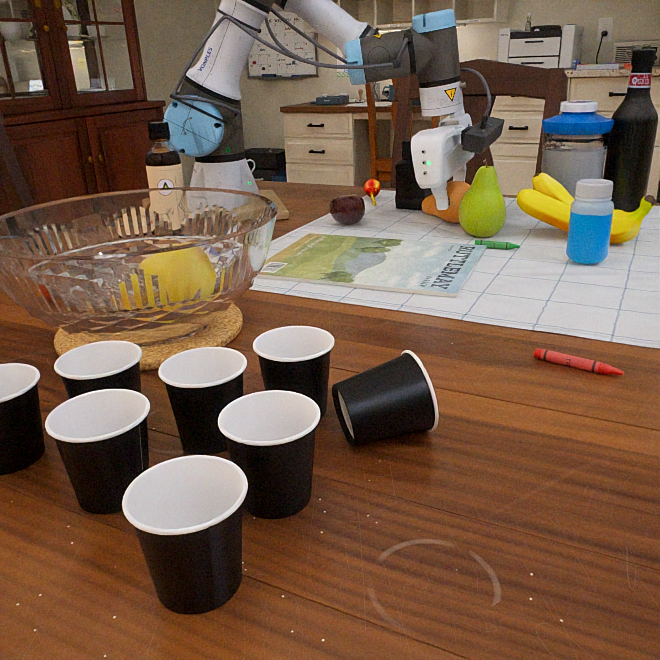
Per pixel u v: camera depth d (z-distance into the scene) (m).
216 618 0.322
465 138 0.917
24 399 0.432
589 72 2.961
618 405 0.499
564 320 0.654
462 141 0.971
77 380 0.447
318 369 0.472
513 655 0.297
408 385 0.441
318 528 0.381
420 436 0.468
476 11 3.643
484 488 0.410
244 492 0.318
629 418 0.481
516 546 0.361
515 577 0.340
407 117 1.646
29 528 0.391
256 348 0.475
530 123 3.190
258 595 0.335
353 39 1.004
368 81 0.947
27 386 0.432
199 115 0.951
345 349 0.612
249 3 0.904
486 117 0.927
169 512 0.351
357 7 3.924
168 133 0.909
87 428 0.424
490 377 0.549
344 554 0.361
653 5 3.274
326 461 0.444
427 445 0.457
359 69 0.926
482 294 0.733
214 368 0.484
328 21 1.001
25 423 0.438
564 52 3.147
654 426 0.469
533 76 1.495
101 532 0.385
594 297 0.710
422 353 0.597
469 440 0.461
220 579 0.321
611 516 0.382
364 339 0.632
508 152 3.289
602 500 0.395
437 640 0.306
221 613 0.325
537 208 0.917
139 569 0.356
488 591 0.332
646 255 0.846
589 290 0.731
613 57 3.249
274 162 4.288
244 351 0.616
